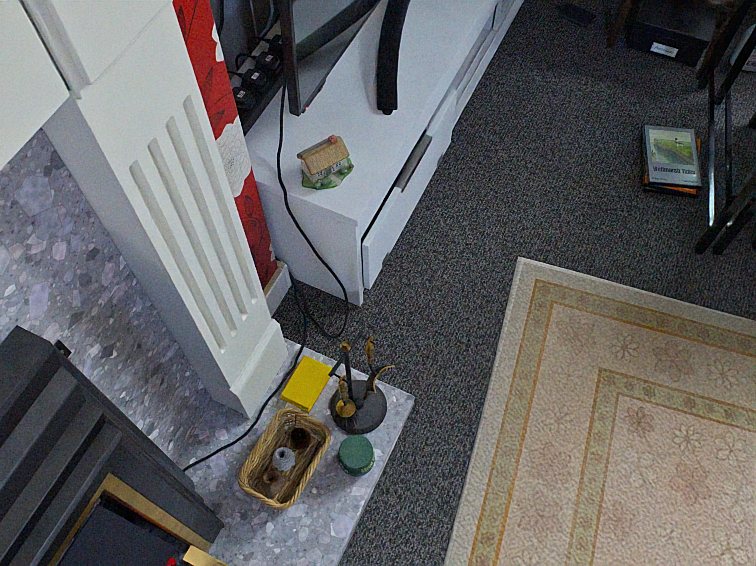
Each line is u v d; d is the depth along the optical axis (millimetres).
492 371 1533
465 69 1901
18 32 539
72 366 825
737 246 1694
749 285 1641
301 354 1499
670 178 1741
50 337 857
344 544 1312
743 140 1857
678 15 1941
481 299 1621
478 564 1334
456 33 1539
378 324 1590
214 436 1411
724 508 1385
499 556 1341
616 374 1524
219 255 1049
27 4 539
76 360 928
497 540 1355
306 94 1331
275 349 1403
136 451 849
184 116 804
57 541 760
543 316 1592
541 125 1880
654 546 1350
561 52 2015
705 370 1529
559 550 1346
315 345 1564
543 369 1529
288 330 1582
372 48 1515
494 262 1670
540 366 1533
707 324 1583
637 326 1581
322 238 1415
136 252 899
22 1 547
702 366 1533
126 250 911
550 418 1475
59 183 766
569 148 1841
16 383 753
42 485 755
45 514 754
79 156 729
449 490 1409
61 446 775
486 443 1449
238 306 1195
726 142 1752
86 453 786
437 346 1563
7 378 756
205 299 1044
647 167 1762
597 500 1393
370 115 1422
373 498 1401
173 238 892
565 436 1456
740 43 1932
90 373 972
